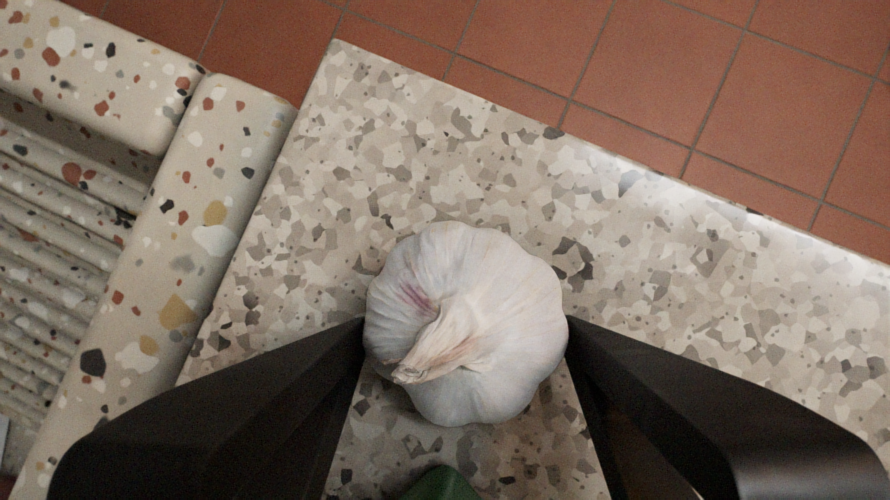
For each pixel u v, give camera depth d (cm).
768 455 6.9
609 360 11.0
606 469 11.5
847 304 14.9
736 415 8.0
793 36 103.0
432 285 12.0
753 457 6.9
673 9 105.5
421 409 13.0
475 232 13.0
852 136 100.9
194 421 7.9
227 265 19.3
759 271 15.1
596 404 12.0
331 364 11.7
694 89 104.2
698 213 15.4
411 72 16.5
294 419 9.8
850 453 6.9
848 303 14.9
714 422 7.8
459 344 11.2
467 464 15.6
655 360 10.4
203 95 19.2
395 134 16.4
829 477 6.7
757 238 15.2
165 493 6.8
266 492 10.5
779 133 102.2
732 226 15.3
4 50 20.1
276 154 19.3
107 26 20.0
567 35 107.2
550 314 12.5
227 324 16.5
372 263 16.2
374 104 16.5
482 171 16.1
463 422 13.0
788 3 103.5
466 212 16.0
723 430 7.5
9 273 31.3
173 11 115.8
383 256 16.2
